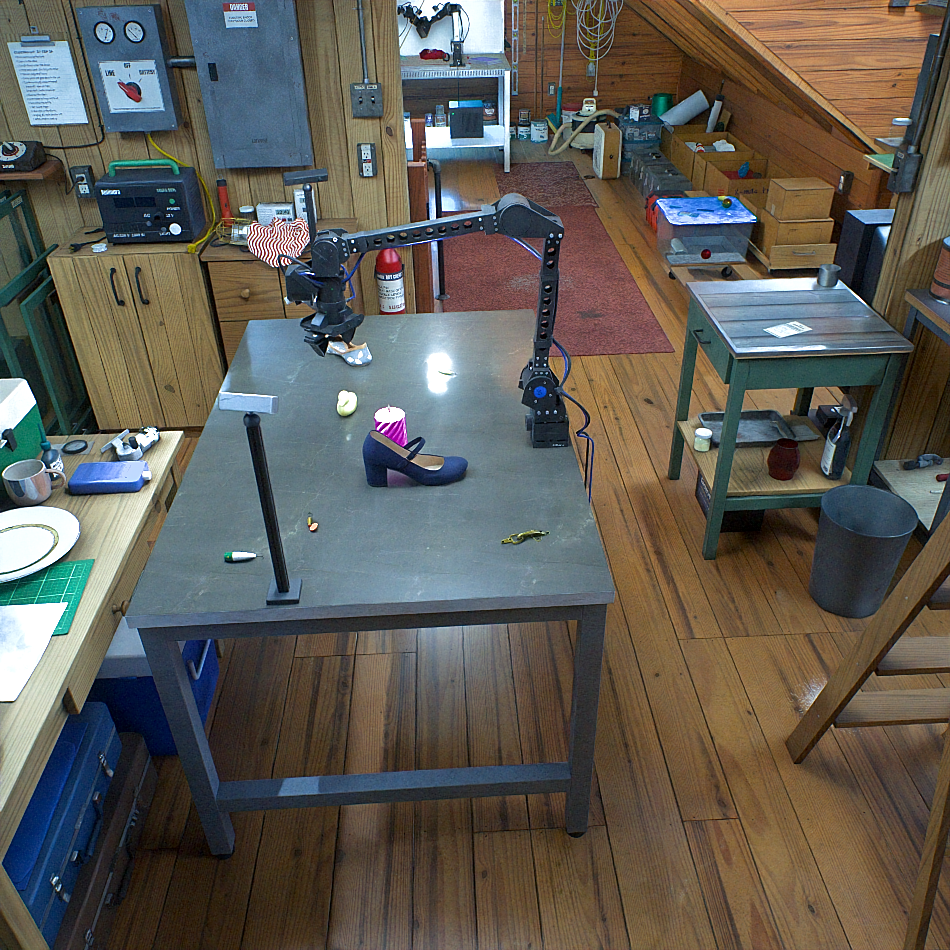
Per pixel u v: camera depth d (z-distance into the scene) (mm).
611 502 3158
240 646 2570
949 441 2900
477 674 2455
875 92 4325
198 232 3266
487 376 2317
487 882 1925
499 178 7074
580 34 8006
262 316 3246
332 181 3384
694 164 6221
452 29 6666
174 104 3129
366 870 1956
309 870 1959
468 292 4939
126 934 1844
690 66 7906
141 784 2052
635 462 3385
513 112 8362
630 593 2733
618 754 2211
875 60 4241
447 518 1774
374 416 1969
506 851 1988
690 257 5011
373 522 1767
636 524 3041
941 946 1786
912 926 1628
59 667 1486
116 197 3101
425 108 8305
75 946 1676
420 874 1945
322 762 2209
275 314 3244
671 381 3962
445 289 4987
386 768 2190
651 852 1978
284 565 1542
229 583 1613
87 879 1771
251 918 1867
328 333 1784
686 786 2126
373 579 1615
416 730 2291
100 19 2941
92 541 1788
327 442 2042
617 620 2630
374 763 2204
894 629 1643
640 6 6776
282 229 3147
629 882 1918
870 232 2854
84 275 3159
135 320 3265
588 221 6033
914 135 2423
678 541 2954
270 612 1556
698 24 5194
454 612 1594
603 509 3122
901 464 2867
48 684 1453
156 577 1633
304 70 3159
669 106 7798
